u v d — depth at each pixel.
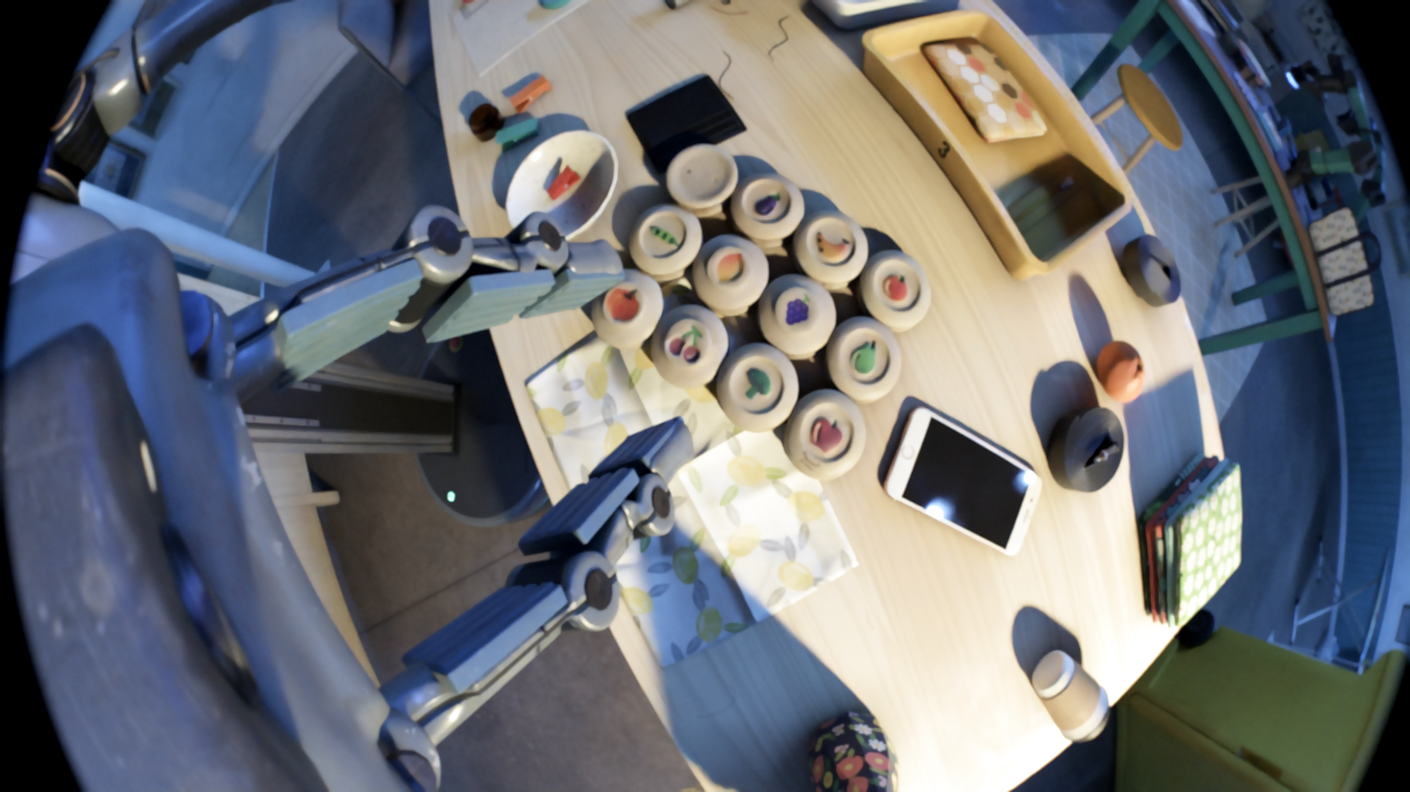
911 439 0.329
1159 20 0.957
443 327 0.074
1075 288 0.322
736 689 0.341
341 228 1.370
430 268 0.059
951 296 0.336
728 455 0.349
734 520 0.346
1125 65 0.590
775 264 0.353
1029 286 0.328
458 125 0.399
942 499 0.324
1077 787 0.947
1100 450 0.304
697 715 0.343
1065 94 0.325
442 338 0.078
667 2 0.371
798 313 0.331
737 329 0.352
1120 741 0.901
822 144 0.353
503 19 0.405
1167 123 0.572
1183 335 0.300
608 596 0.078
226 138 1.069
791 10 0.363
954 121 0.337
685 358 0.337
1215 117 0.911
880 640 0.331
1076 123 0.285
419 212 0.057
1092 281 0.320
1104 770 0.933
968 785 0.310
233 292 0.876
